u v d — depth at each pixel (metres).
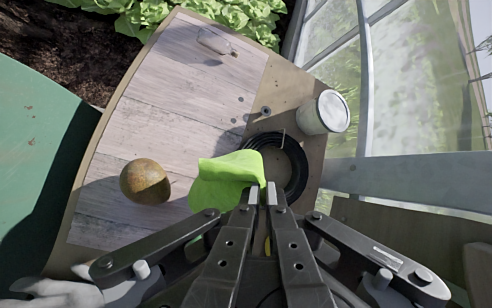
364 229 0.317
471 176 0.179
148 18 0.828
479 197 0.166
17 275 0.226
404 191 0.270
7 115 0.149
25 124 0.168
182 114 0.305
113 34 0.877
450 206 0.192
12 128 0.157
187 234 0.064
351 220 0.353
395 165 0.303
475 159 0.180
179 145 0.298
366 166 0.366
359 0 0.585
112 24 0.874
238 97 0.357
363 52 0.507
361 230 0.322
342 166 0.432
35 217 0.222
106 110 0.250
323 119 0.336
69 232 0.206
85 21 0.785
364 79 0.477
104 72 0.915
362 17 0.547
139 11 0.822
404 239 0.238
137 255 0.051
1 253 0.194
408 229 0.239
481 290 0.092
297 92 0.434
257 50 0.391
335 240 0.061
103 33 0.850
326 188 0.458
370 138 0.423
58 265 0.194
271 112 0.370
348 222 0.358
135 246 0.055
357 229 0.331
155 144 0.281
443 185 0.210
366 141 0.414
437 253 0.185
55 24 0.737
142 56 0.281
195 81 0.320
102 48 0.886
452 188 0.196
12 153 0.165
